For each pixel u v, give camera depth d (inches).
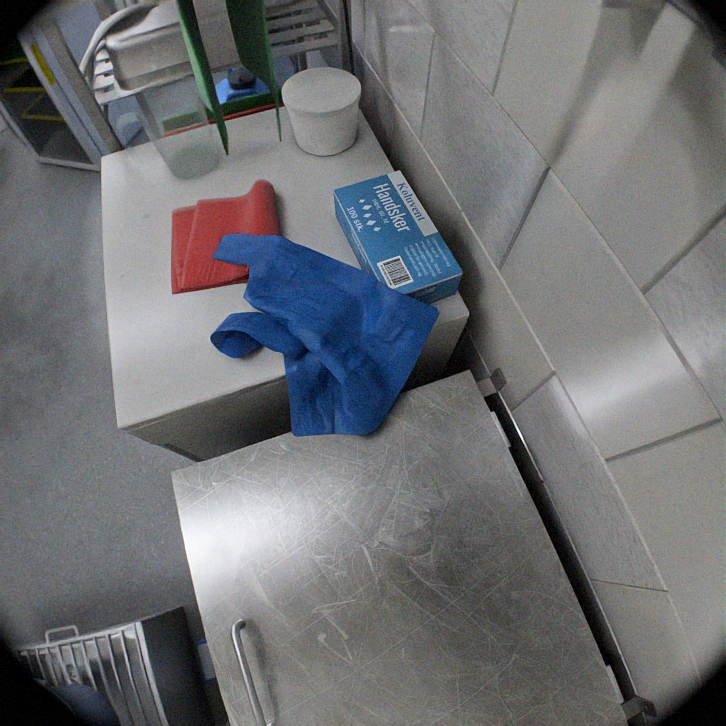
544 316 20.89
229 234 27.19
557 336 20.32
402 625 20.97
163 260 26.67
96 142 71.10
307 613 21.17
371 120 37.17
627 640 21.19
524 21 14.88
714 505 13.34
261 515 23.27
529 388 24.78
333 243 27.31
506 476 24.30
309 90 28.04
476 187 23.27
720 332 11.54
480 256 25.54
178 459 53.75
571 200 16.31
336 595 21.58
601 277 16.04
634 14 10.39
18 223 71.14
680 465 14.61
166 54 29.23
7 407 56.16
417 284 23.14
